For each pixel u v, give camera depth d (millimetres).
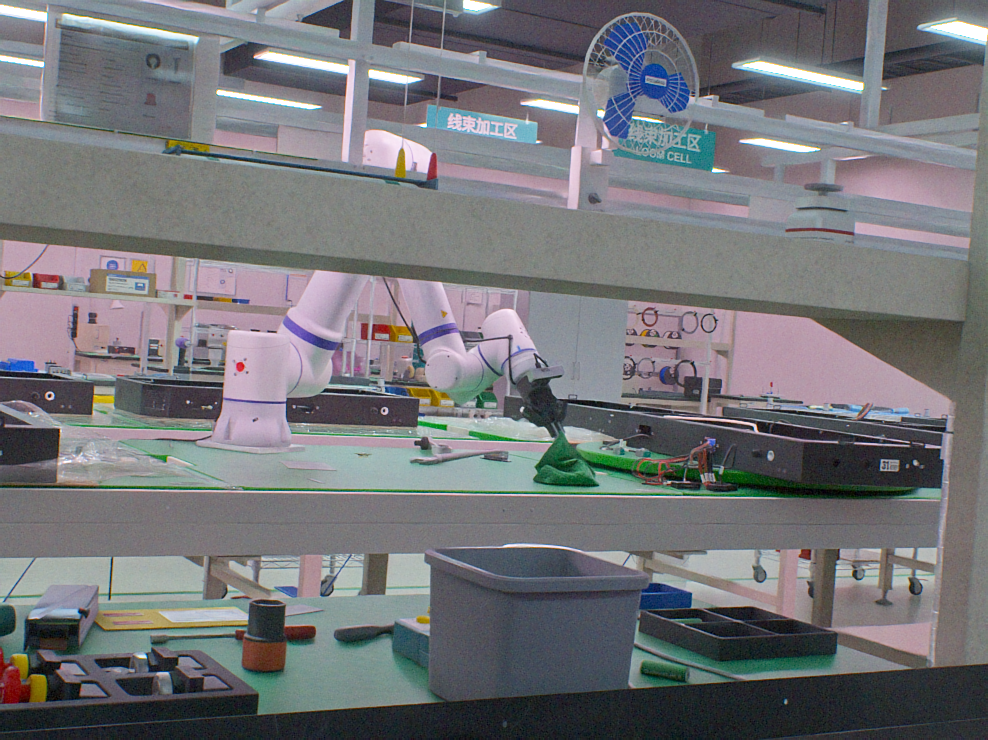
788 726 1144
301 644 1433
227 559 2727
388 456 3656
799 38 13919
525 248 1160
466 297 13649
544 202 3513
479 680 1192
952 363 1454
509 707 1017
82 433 3906
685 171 5506
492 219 1143
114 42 2980
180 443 3577
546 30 9814
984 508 1399
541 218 1166
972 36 8364
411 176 3329
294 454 3512
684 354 15255
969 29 8200
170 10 3025
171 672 1133
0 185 954
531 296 10532
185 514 2669
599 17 9307
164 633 1436
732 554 8036
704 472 3532
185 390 4408
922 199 12400
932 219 5828
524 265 1161
